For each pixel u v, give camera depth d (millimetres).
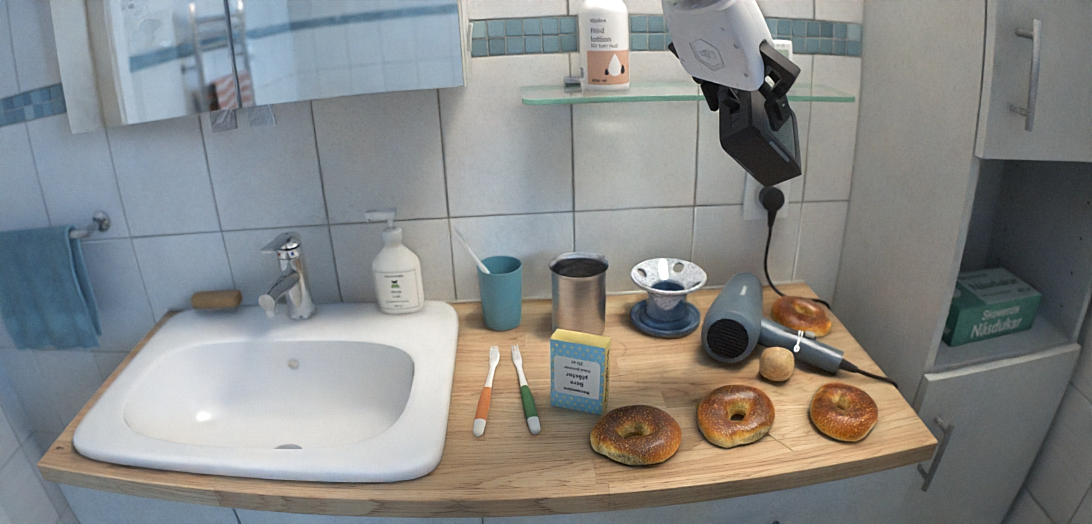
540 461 686
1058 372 717
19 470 1184
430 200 994
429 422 732
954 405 738
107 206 1016
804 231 990
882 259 857
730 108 608
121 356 1148
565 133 944
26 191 1009
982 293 780
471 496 641
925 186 726
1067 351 700
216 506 685
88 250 1054
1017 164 858
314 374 954
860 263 930
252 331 961
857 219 934
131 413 791
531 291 1051
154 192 1003
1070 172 711
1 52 900
